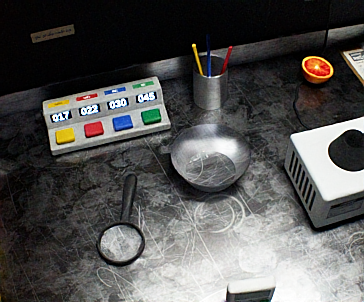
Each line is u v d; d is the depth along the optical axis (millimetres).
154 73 1104
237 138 950
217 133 968
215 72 1067
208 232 873
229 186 935
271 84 1109
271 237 862
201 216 895
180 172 917
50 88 1052
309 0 1076
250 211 898
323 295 787
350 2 1111
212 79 993
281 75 1127
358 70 1129
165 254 848
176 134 1022
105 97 1012
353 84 1104
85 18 961
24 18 919
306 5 1086
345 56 1163
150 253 850
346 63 1151
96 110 1012
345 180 806
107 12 965
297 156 862
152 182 946
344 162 815
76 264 839
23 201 926
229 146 967
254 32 1108
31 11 912
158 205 913
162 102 1041
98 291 806
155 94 1027
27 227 889
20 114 1075
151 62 1078
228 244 856
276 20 1098
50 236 876
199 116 1052
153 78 1044
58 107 999
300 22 1121
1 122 1062
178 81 1123
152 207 910
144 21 1006
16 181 957
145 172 962
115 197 927
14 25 924
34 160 990
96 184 947
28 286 813
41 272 830
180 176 953
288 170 923
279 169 956
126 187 920
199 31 1065
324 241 852
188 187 936
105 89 1028
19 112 1078
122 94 1016
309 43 1160
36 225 891
